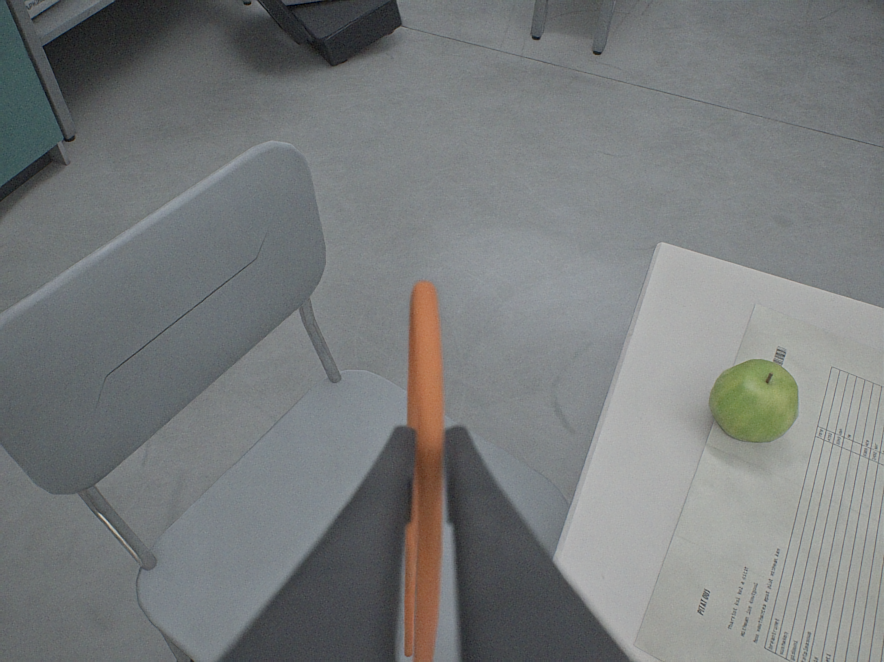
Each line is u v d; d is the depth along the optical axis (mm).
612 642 79
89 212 1885
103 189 1946
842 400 665
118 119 2155
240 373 1569
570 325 1697
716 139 2212
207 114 2190
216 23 2549
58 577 1268
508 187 2021
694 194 2034
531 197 1996
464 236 1882
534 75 2409
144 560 821
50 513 1344
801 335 715
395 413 983
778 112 2323
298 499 895
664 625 526
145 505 1362
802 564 561
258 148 722
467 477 122
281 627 81
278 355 1605
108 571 1279
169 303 702
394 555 98
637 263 1843
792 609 538
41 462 647
